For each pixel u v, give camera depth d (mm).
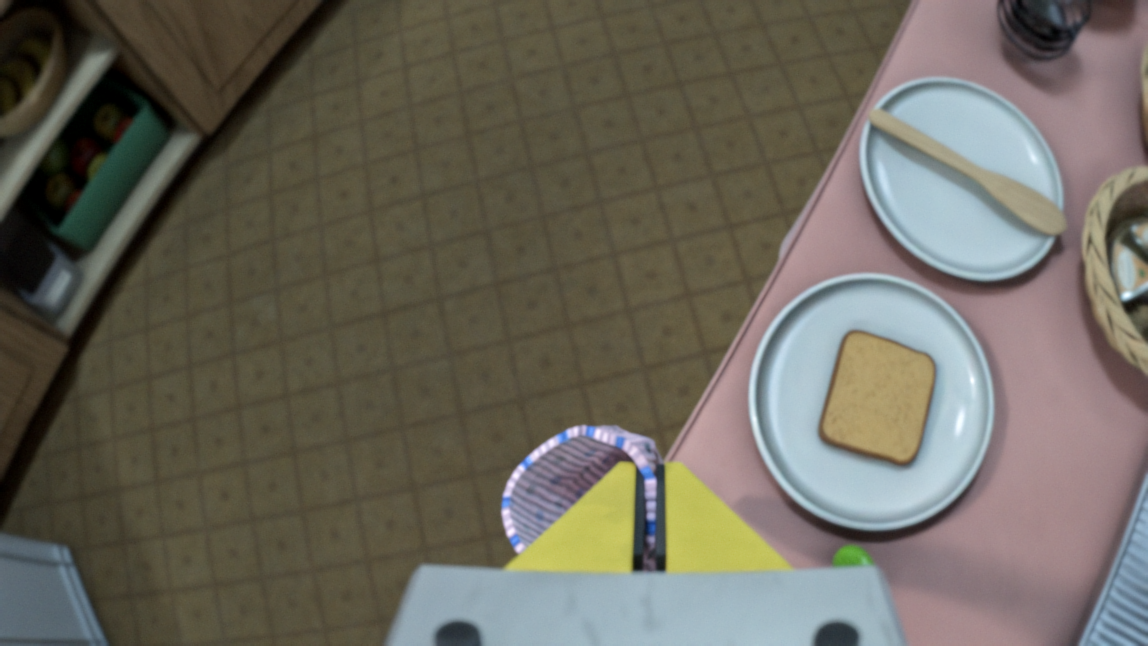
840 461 459
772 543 455
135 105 1359
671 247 1332
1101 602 403
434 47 1511
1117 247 466
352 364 1310
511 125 1434
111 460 1288
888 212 499
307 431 1279
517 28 1508
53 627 1053
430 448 1254
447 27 1525
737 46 1455
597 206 1366
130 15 1055
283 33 1422
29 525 1256
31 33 1121
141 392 1327
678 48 1462
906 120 528
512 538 180
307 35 1558
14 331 1115
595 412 1253
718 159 1378
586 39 1485
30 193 1375
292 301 1357
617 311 1303
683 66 1448
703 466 474
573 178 1388
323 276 1368
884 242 510
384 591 1184
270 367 1321
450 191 1400
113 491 1268
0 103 1057
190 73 1253
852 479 455
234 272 1387
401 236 1379
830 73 1422
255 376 1318
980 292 492
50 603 1086
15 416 1186
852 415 458
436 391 1284
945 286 496
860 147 515
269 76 1532
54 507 1265
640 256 1331
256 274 1382
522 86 1460
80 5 990
